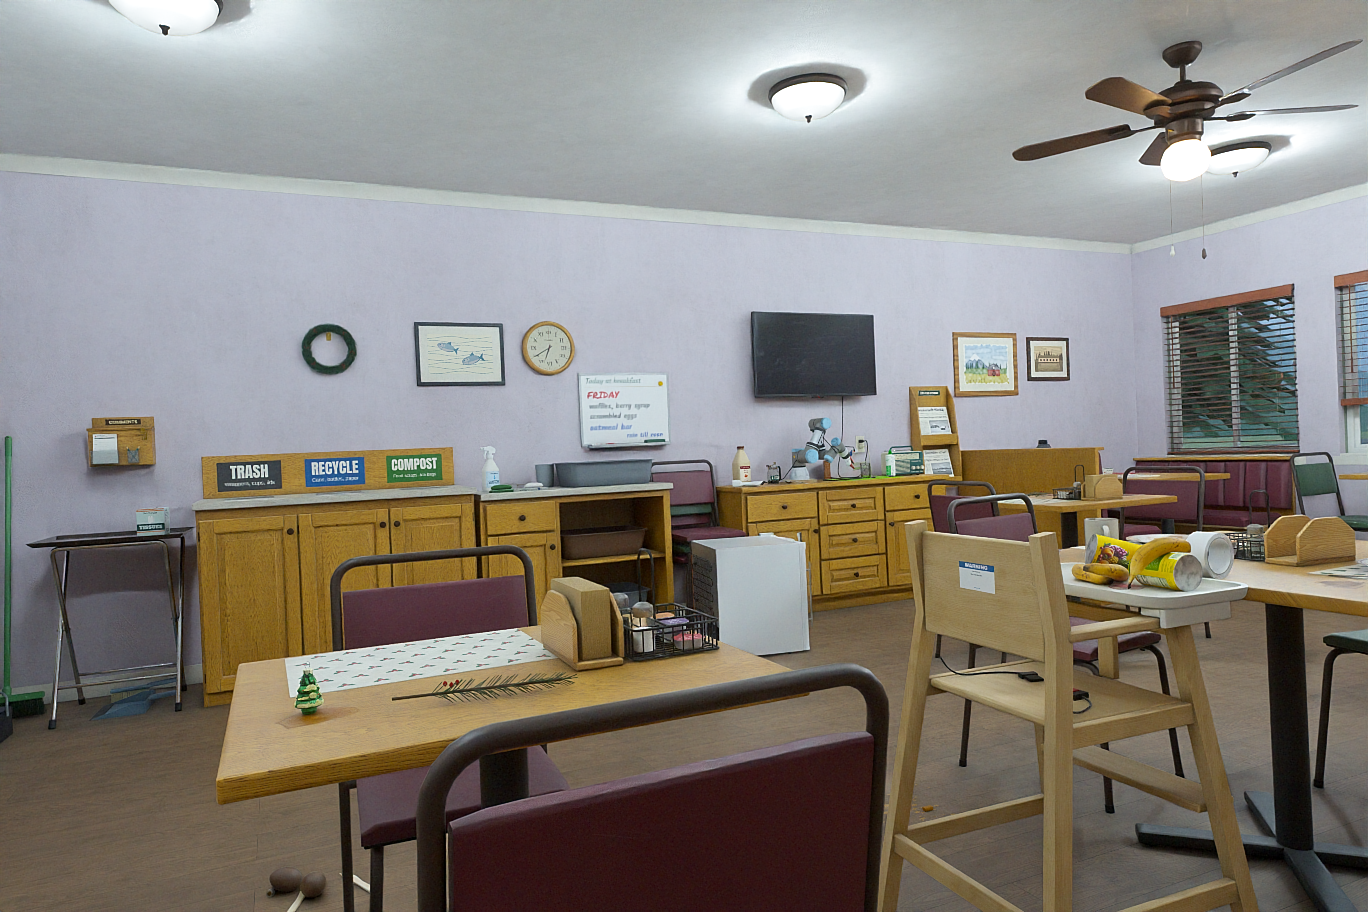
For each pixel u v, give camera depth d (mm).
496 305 5118
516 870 698
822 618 5389
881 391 6246
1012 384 6736
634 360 5470
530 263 5204
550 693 1226
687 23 3135
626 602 1515
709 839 775
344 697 1255
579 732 708
